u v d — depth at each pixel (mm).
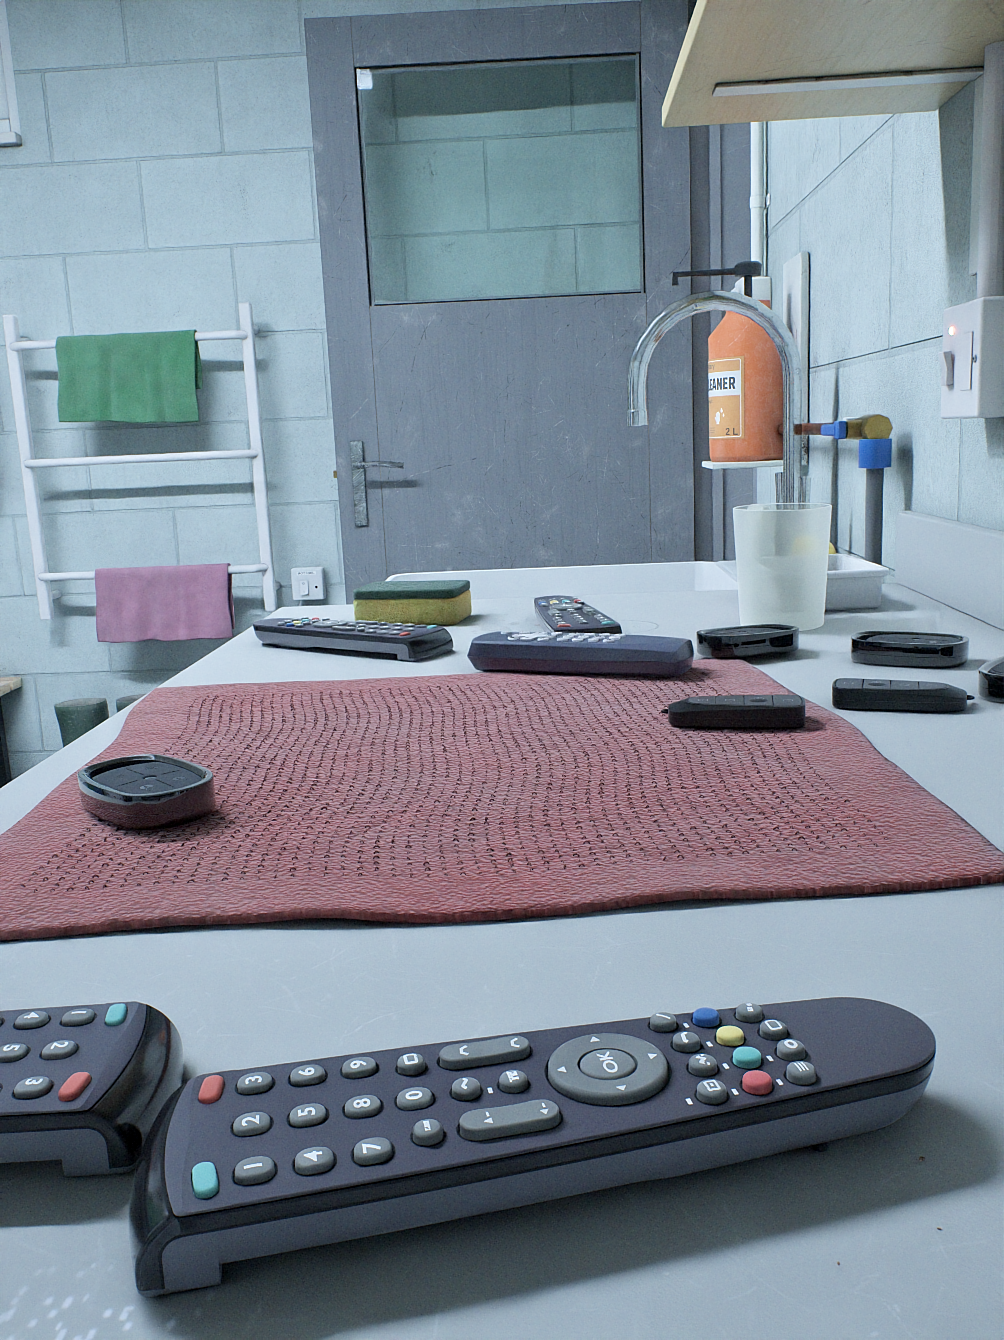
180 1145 243
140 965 372
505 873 428
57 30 2943
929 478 1079
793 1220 239
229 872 442
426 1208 233
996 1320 211
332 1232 229
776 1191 249
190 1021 334
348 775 564
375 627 896
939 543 1002
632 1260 230
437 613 1008
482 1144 238
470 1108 251
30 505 3088
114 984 359
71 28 2941
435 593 1005
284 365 3083
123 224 3030
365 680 779
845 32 798
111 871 450
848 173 1330
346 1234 230
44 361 3110
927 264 1063
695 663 786
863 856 427
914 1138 265
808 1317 213
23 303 3082
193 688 780
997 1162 255
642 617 1005
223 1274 231
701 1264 228
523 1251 234
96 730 689
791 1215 241
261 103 2955
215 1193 227
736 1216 241
